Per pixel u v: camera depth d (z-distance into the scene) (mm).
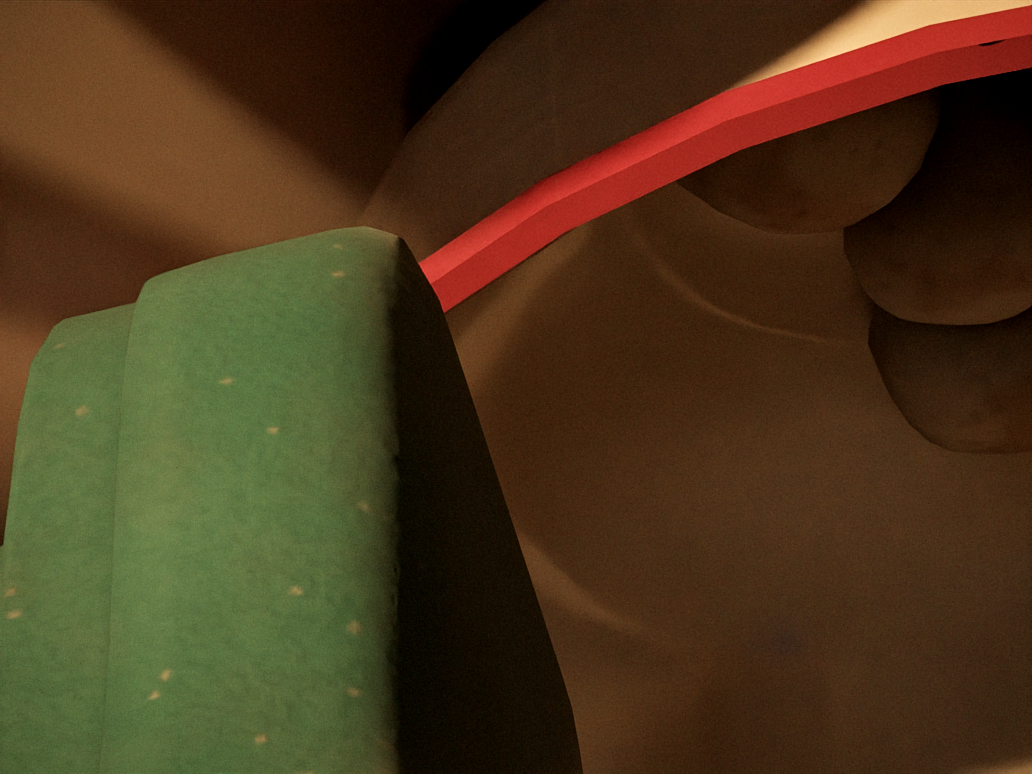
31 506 68
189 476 66
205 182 299
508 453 319
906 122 270
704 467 335
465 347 304
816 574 345
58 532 67
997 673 346
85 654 63
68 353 73
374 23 279
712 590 341
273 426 67
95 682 62
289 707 60
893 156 271
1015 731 344
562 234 213
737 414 334
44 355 73
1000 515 346
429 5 278
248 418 68
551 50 233
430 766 62
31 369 73
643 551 336
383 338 71
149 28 277
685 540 338
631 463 331
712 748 336
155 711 61
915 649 347
